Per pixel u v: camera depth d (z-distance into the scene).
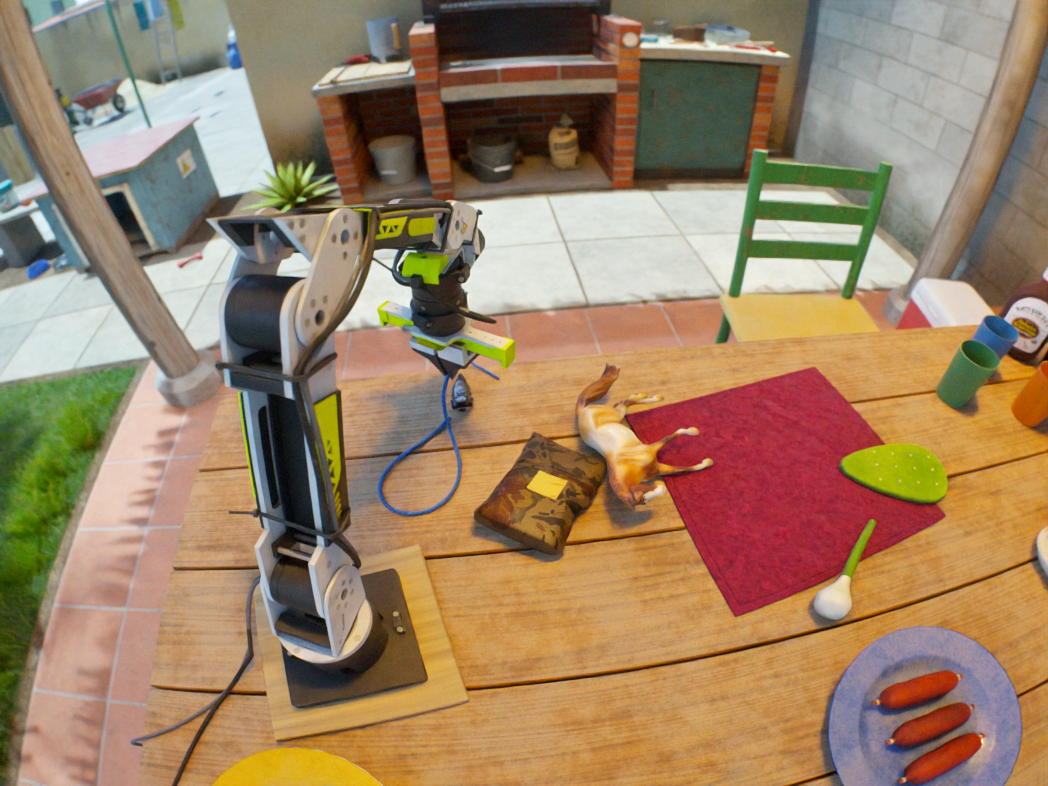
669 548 0.609
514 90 2.434
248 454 0.391
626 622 0.548
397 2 2.514
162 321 1.614
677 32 2.483
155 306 1.572
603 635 0.539
